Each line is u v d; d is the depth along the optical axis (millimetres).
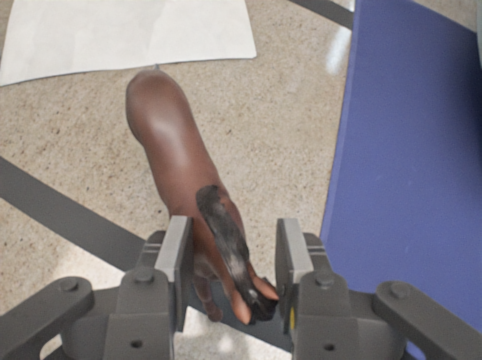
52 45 282
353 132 299
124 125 281
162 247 120
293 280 110
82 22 292
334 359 69
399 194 288
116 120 281
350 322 79
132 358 68
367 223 278
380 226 278
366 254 270
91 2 305
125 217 261
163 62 298
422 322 85
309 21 333
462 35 358
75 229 253
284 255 120
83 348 95
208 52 302
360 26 336
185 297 122
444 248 280
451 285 271
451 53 345
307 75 314
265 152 288
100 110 282
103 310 96
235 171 281
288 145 292
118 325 77
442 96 325
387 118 308
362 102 309
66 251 248
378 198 285
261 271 261
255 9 330
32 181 259
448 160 304
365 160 293
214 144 285
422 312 88
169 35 298
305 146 294
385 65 325
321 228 273
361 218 278
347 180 286
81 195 261
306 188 284
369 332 95
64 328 87
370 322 95
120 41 300
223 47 305
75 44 285
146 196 267
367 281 264
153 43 297
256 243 267
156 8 306
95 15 299
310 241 133
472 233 287
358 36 331
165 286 99
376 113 308
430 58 337
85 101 283
